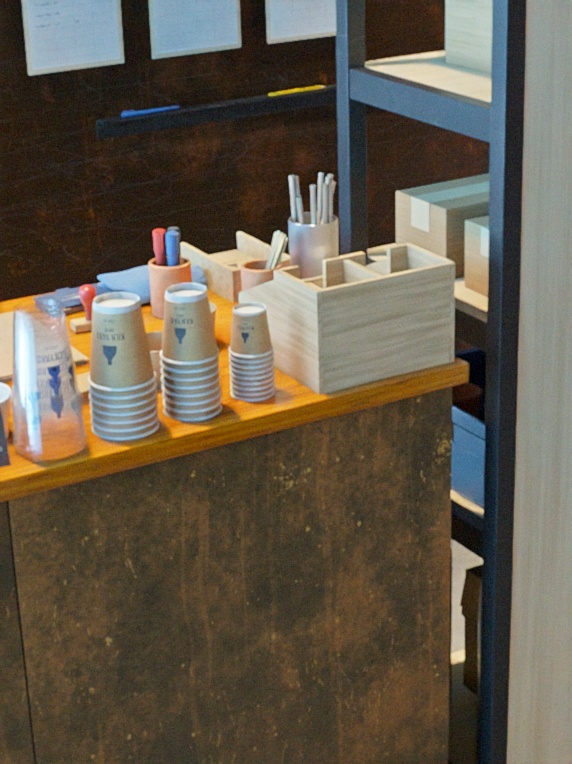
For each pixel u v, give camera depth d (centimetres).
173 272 249.2
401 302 223.9
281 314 226.4
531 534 251.5
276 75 385.2
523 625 257.0
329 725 242.3
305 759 242.0
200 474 216.1
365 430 228.0
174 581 219.5
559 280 237.9
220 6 368.2
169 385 213.5
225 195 388.4
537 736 267.0
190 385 212.7
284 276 223.2
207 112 378.5
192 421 214.3
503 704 260.1
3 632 208.3
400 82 245.5
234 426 214.0
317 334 218.4
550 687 264.8
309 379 223.2
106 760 223.2
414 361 228.3
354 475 229.6
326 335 219.2
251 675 231.5
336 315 219.0
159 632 220.9
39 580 208.6
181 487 215.2
